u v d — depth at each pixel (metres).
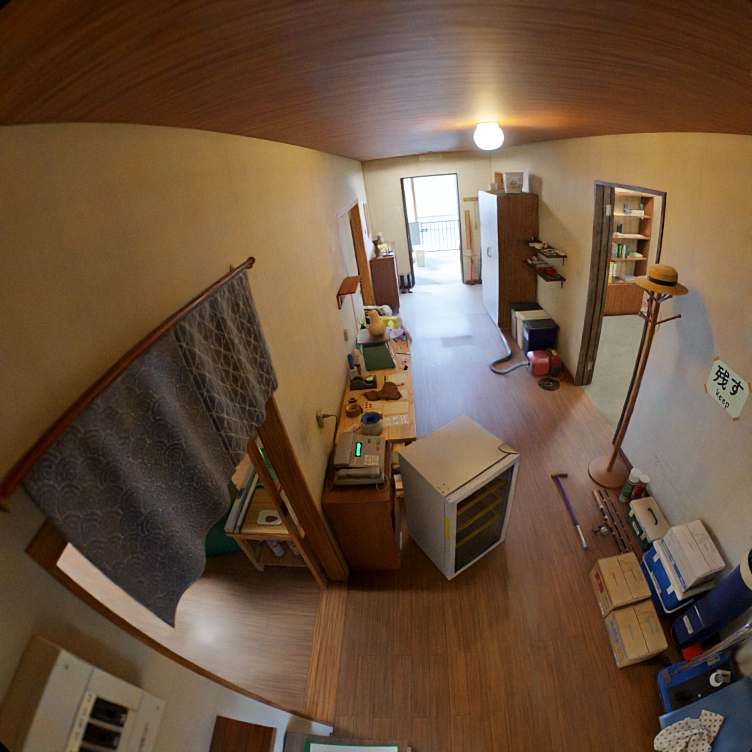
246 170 1.172
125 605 1.942
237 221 1.109
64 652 0.271
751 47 0.216
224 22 0.292
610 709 1.124
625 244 4.243
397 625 1.815
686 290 1.553
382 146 2.910
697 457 1.629
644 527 1.859
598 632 1.514
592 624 1.566
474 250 6.275
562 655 1.466
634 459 2.379
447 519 1.681
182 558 0.574
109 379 0.482
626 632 1.348
